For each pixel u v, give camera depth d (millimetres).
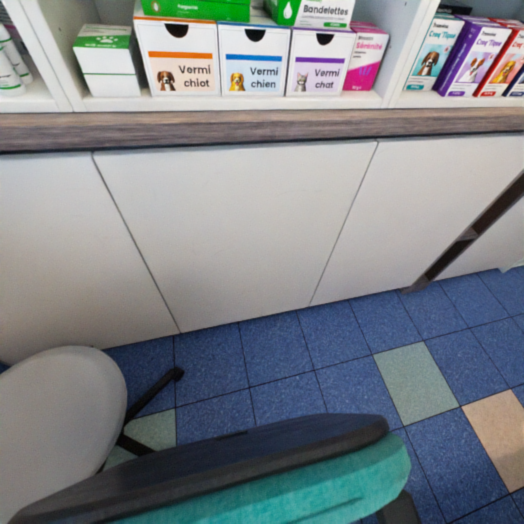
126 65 422
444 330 1448
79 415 626
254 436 418
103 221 606
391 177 743
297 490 221
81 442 598
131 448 927
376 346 1351
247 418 1103
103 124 436
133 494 216
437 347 1385
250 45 445
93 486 287
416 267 1293
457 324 1479
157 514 211
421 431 1147
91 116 445
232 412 1110
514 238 1330
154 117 465
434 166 754
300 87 518
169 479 232
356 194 765
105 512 207
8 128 406
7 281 673
